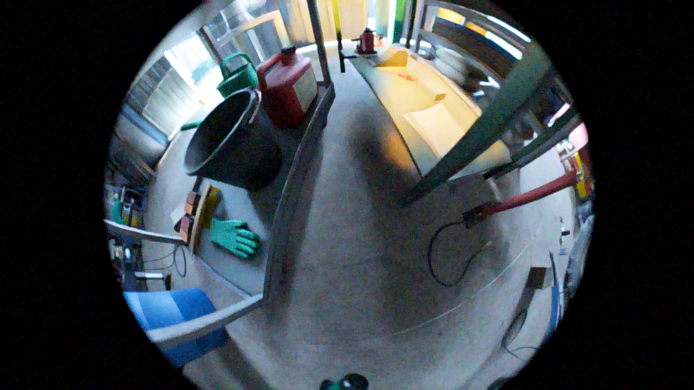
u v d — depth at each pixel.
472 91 0.629
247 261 0.335
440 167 0.251
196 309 0.306
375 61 0.529
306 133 0.414
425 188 0.335
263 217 0.371
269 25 0.627
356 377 0.286
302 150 0.417
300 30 0.859
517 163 0.364
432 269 0.463
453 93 0.466
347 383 0.233
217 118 0.262
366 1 0.521
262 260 0.335
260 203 0.384
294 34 0.884
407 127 0.403
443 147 0.369
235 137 0.197
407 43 0.616
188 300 0.304
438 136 0.380
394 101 0.443
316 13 0.175
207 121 0.240
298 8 0.526
